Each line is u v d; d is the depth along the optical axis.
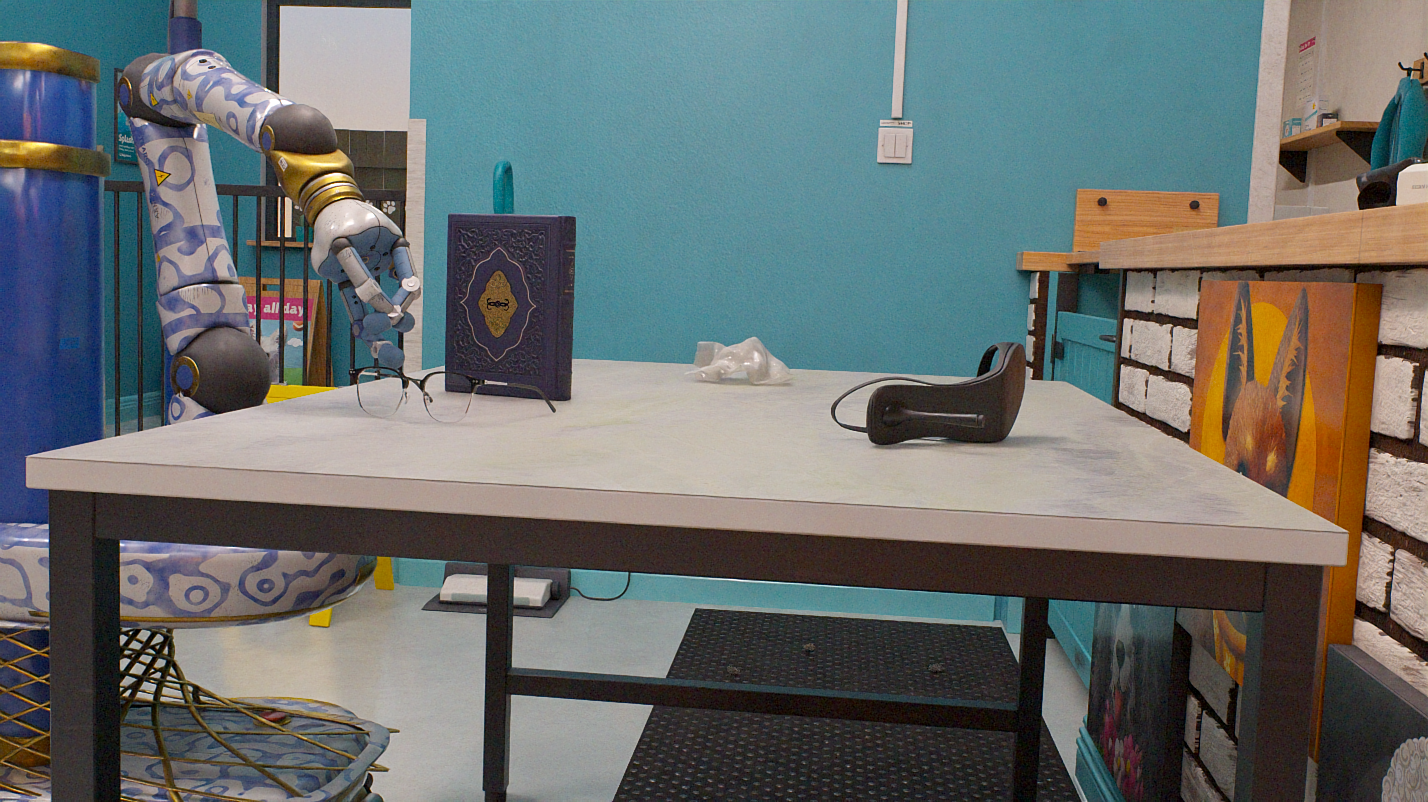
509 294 1.486
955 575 0.894
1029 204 3.381
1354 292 1.191
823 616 3.441
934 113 3.383
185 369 1.551
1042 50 3.344
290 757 1.641
